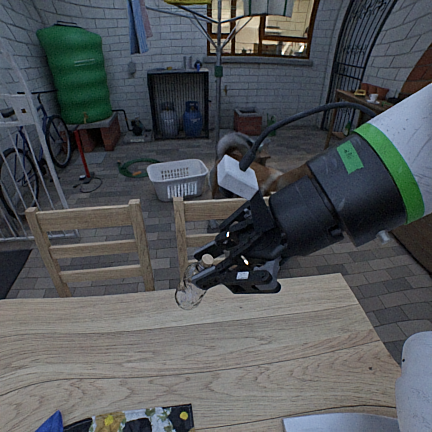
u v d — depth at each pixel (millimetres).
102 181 2824
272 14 1520
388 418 488
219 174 227
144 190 2664
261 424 481
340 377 551
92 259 1851
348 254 1888
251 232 284
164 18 3280
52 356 589
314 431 462
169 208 2390
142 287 1647
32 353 593
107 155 3424
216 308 715
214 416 496
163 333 655
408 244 1838
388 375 554
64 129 3144
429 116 173
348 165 204
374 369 563
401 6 2666
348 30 3436
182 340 640
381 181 190
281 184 1431
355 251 1912
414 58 2453
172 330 662
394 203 192
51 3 3099
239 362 595
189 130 3931
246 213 322
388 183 188
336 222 228
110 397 521
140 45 1706
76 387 534
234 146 1739
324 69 3919
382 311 1471
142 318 690
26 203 2470
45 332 641
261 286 237
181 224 886
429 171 175
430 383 347
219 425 481
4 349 603
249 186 221
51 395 522
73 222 840
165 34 3412
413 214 196
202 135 4090
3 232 2091
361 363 575
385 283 1648
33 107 1378
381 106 2362
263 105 4194
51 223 831
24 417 504
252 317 693
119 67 3604
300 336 646
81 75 2949
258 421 486
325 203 226
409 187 182
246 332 658
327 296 746
